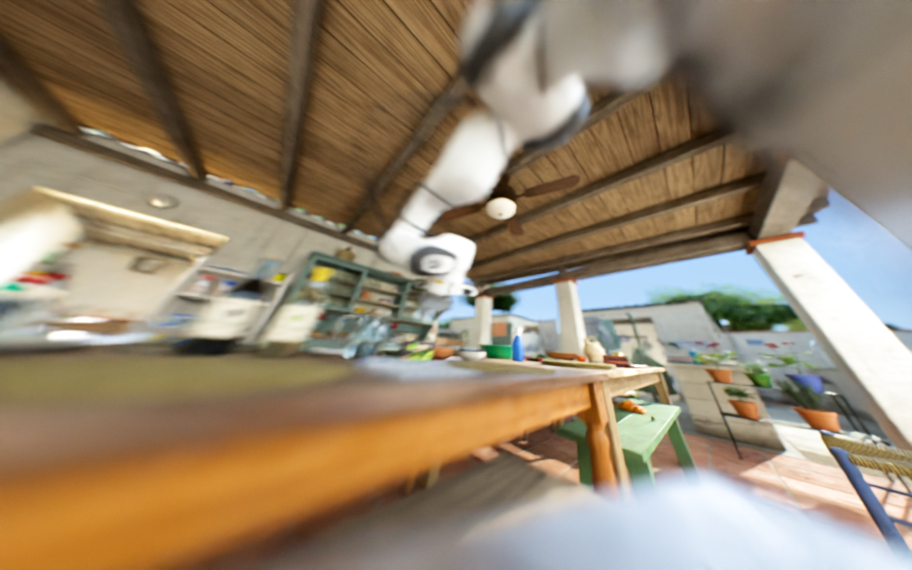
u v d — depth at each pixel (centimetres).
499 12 22.3
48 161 156.4
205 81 127.5
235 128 156.5
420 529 32.1
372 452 20.2
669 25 8.9
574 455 136.0
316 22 96.1
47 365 18.2
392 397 19.5
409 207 43.5
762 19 7.8
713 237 228.0
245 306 44.3
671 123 127.2
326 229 273.0
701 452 152.5
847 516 93.4
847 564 11.1
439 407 26.4
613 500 15.1
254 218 230.0
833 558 11.4
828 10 7.2
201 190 205.2
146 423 10.9
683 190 175.7
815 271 165.8
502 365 58.3
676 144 139.2
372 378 24.8
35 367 17.0
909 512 98.8
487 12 22.7
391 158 170.4
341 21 97.8
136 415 10.8
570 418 217.4
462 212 169.2
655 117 124.8
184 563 58.1
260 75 121.8
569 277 312.1
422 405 21.3
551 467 119.6
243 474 14.7
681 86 9.6
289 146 156.9
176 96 137.7
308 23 92.8
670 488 16.9
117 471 11.8
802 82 5.9
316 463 17.3
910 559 11.7
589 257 291.2
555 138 33.8
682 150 137.2
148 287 386.3
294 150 161.7
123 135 171.8
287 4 94.1
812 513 94.0
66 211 176.9
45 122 158.5
